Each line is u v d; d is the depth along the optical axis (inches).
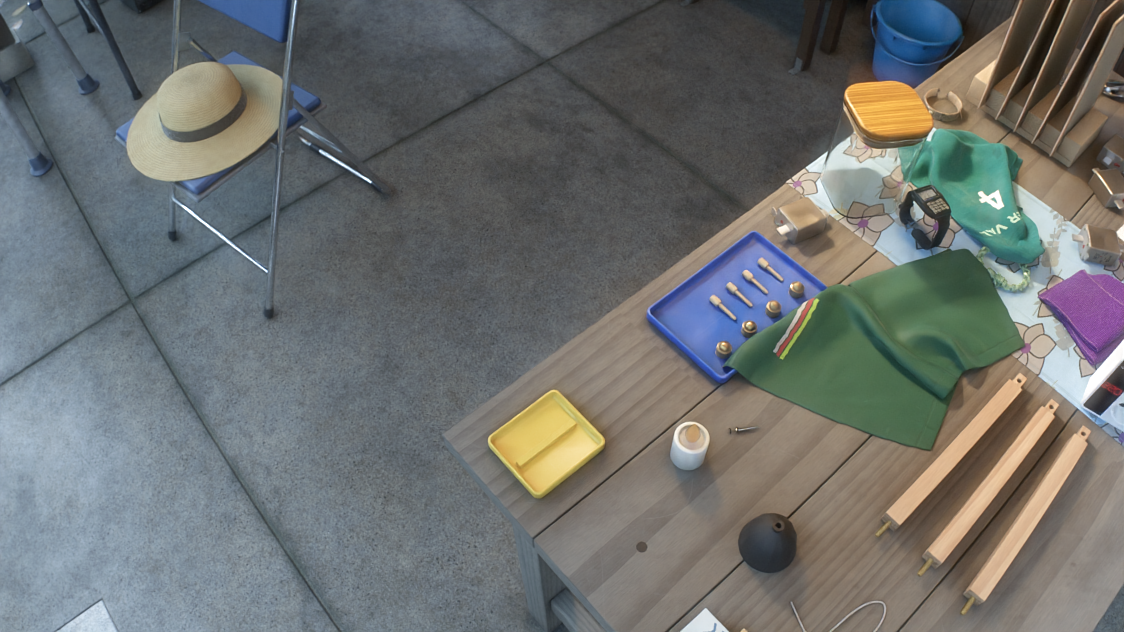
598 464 35.35
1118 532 32.48
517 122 94.40
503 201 87.12
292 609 62.07
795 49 102.16
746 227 43.11
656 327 39.29
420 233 84.72
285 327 78.06
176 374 75.25
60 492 67.73
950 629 30.56
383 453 70.15
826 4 108.28
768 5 107.98
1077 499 33.54
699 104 95.85
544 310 78.74
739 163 89.99
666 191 87.61
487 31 104.99
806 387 37.28
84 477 68.65
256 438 71.05
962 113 48.51
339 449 70.39
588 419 36.65
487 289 80.33
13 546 64.55
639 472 35.10
